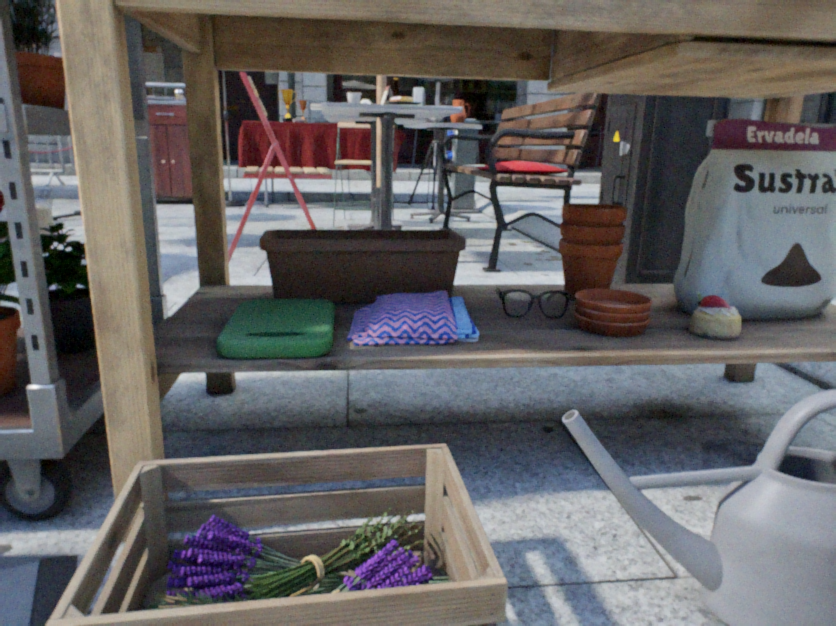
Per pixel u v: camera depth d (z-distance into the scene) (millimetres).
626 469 1120
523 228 4226
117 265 780
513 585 818
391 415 1325
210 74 1241
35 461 896
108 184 754
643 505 740
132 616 522
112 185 755
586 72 1131
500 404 1394
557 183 2722
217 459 784
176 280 2559
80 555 857
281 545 829
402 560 648
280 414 1318
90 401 954
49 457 856
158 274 1308
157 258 1300
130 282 787
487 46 1303
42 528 915
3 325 934
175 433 1222
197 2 722
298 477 807
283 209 5404
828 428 1307
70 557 848
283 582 652
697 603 792
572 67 1202
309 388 1461
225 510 803
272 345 881
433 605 566
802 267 1113
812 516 690
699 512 992
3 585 789
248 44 1252
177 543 804
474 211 5383
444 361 917
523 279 2727
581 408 1382
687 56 821
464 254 3335
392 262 1188
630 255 1835
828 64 862
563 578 833
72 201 5682
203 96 1250
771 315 1147
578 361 941
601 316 1023
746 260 1104
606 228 1197
